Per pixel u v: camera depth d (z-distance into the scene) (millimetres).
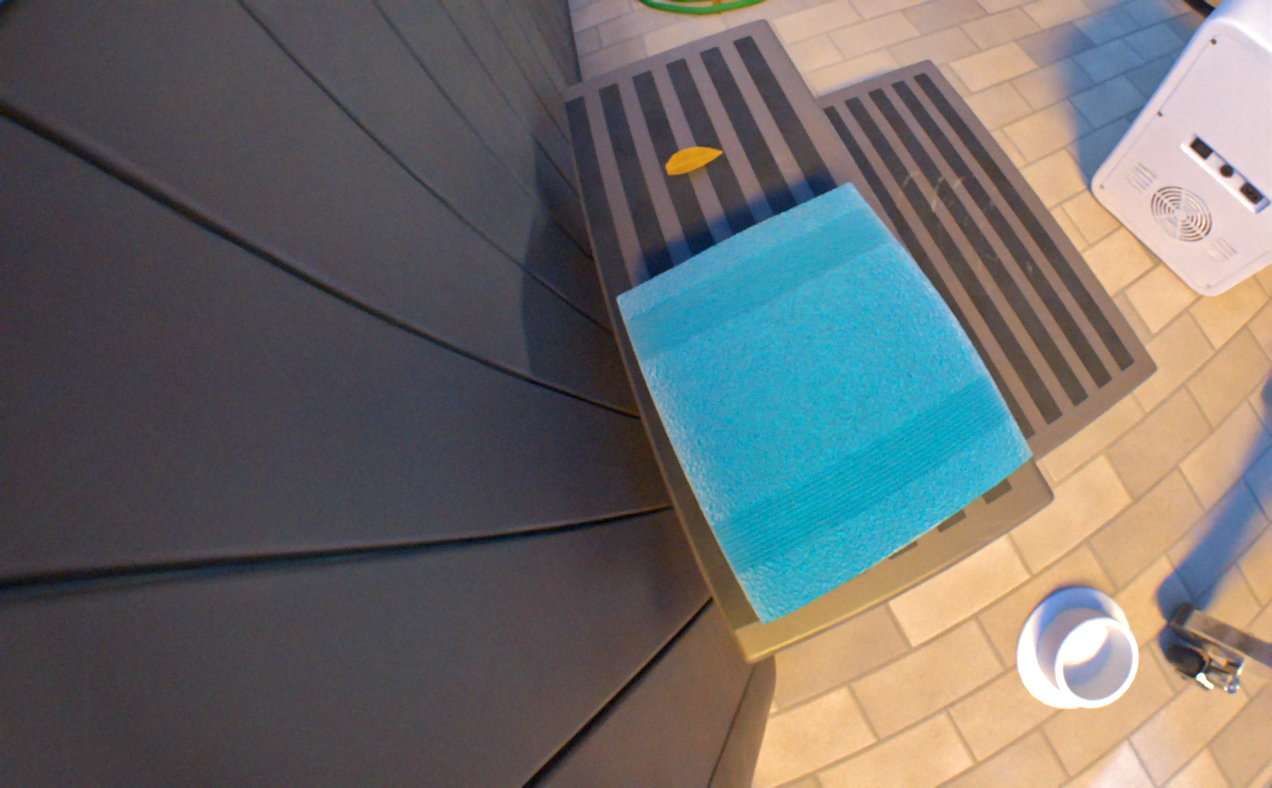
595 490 314
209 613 59
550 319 388
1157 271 834
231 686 54
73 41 67
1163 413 695
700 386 288
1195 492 620
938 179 711
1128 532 598
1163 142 713
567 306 443
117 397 60
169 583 55
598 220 457
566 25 1041
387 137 233
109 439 56
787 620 285
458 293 258
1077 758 421
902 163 725
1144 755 412
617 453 392
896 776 423
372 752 72
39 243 53
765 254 338
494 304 299
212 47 116
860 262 335
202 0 113
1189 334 766
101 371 59
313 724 65
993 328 595
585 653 190
